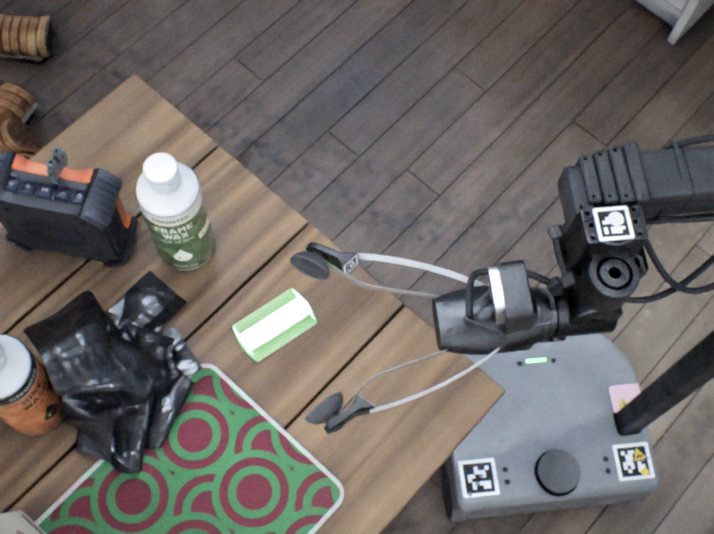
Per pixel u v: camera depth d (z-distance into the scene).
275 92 2.047
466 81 2.078
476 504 1.582
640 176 0.830
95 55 2.063
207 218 1.046
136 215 1.136
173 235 1.014
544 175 1.998
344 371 1.074
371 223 1.940
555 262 1.924
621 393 1.659
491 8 2.154
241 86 2.049
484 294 0.870
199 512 1.007
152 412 1.032
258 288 1.107
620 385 1.665
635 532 1.730
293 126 2.018
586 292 0.834
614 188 0.829
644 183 0.827
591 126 2.048
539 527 1.726
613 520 1.736
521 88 2.077
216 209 1.143
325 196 1.959
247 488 1.018
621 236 0.808
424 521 1.722
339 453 1.039
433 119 2.038
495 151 2.015
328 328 1.092
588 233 0.808
